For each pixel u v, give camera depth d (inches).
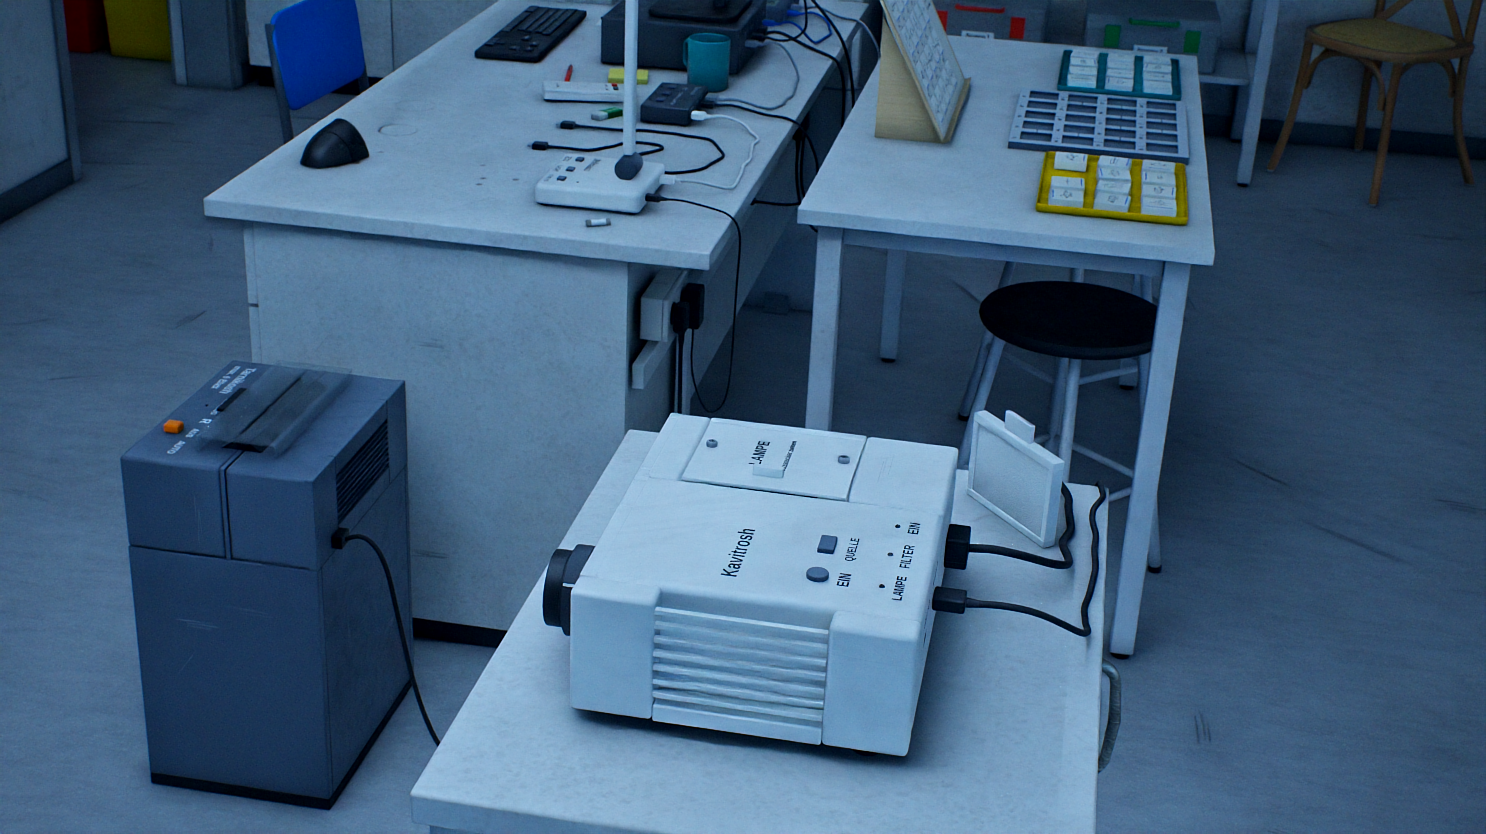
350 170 122.87
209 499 103.53
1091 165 130.68
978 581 61.75
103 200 207.29
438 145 128.74
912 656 50.34
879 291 192.36
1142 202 121.45
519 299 115.96
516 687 54.89
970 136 136.40
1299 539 146.96
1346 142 247.11
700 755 52.20
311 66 156.42
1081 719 54.66
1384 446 163.33
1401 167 240.36
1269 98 247.19
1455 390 175.25
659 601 51.86
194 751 110.75
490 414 119.55
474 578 124.67
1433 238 215.15
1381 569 143.13
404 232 114.77
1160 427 122.28
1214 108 249.02
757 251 161.04
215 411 109.22
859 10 172.25
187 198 209.18
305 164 122.97
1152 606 136.50
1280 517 150.23
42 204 205.17
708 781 51.12
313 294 118.54
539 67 148.83
